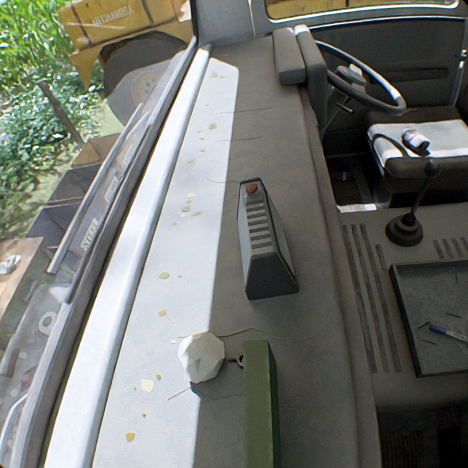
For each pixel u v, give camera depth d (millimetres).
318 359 354
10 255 1705
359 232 1074
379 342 810
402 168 1052
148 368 395
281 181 581
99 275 501
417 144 1101
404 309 813
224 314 423
